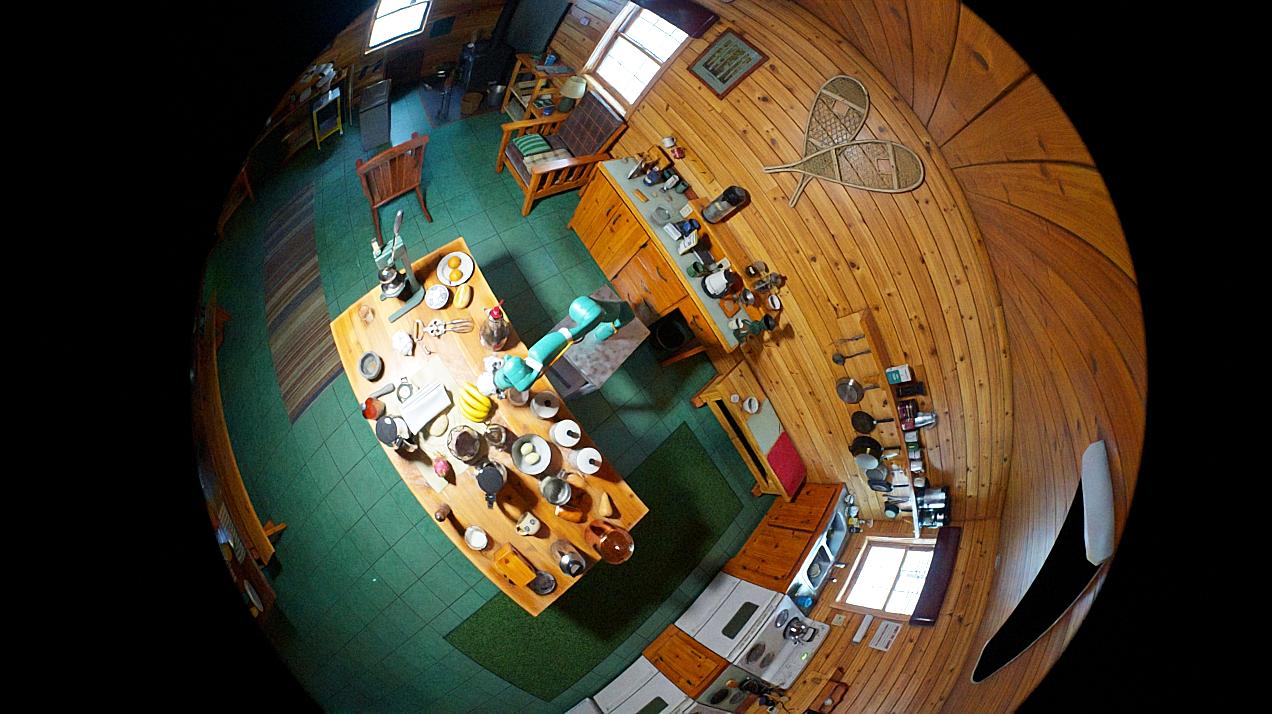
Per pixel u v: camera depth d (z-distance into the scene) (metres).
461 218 2.006
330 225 1.183
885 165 1.128
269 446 0.700
